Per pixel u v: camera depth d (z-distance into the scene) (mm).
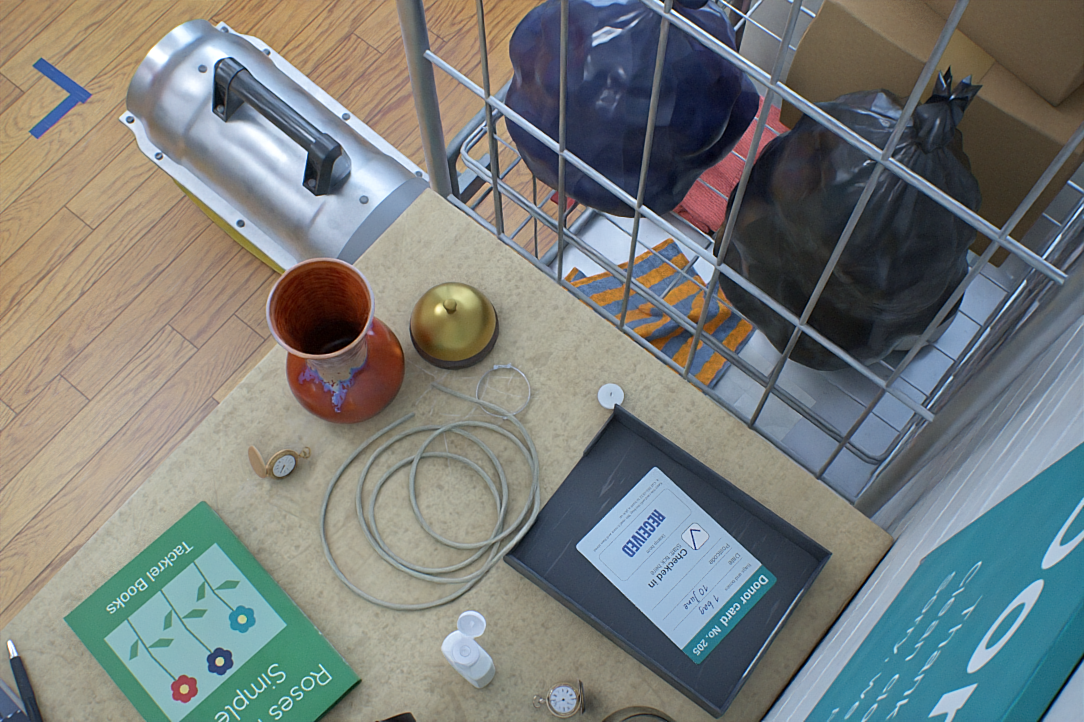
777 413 1995
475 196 2317
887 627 711
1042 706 354
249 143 1970
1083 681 346
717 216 2066
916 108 1075
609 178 1352
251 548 1171
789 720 927
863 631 902
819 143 1115
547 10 1329
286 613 1132
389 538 1173
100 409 2188
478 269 1264
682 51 1269
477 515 1179
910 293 1145
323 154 1870
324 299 1112
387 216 1944
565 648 1137
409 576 1161
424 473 1193
